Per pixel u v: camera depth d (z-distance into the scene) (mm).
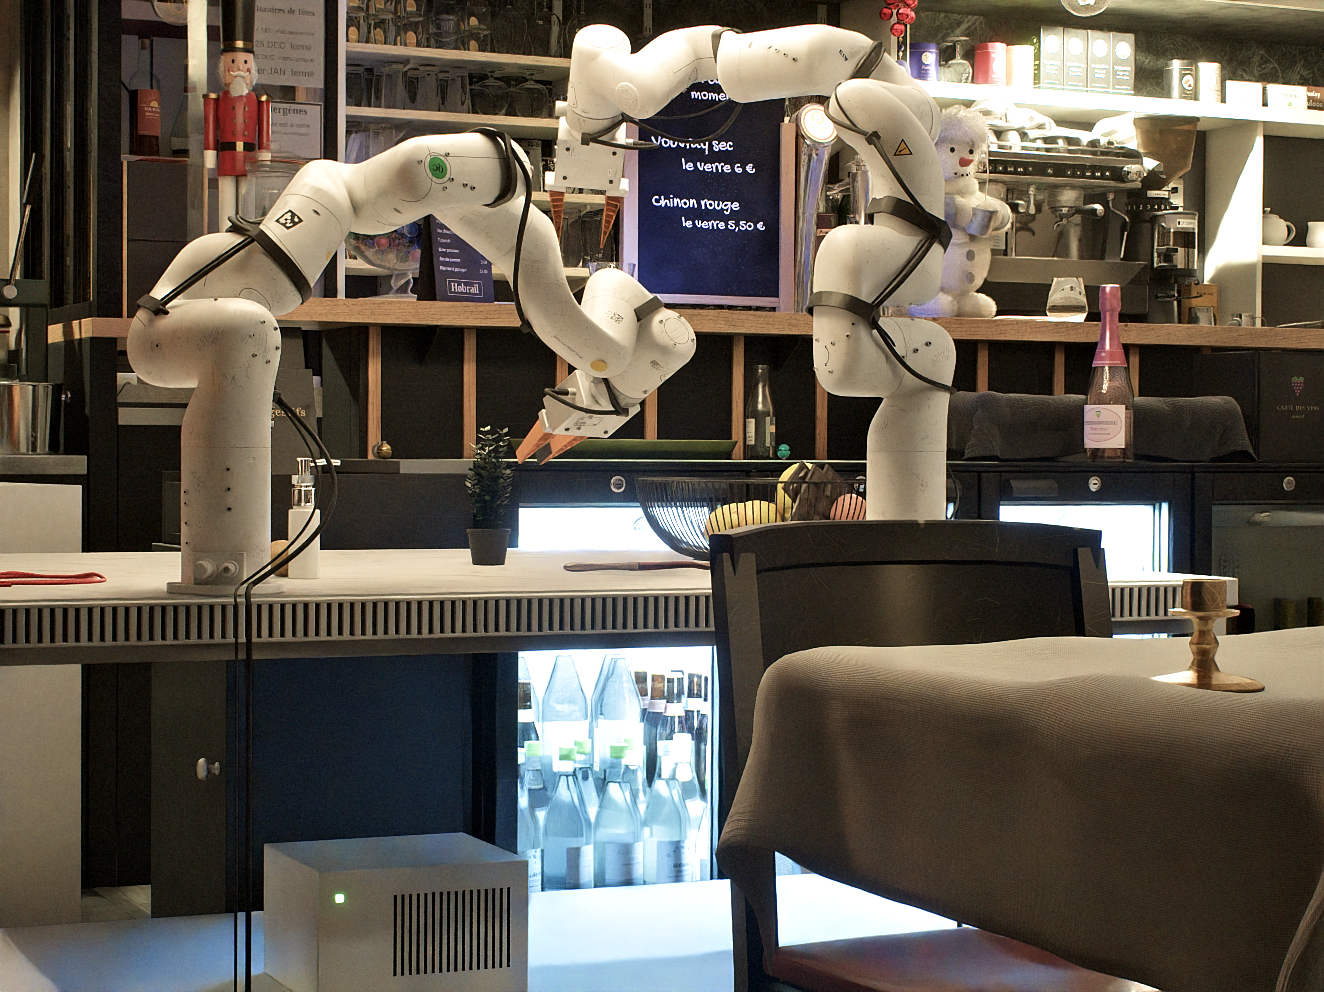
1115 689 1664
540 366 4740
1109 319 4667
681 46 3367
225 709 4005
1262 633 2257
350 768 4085
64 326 5609
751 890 2015
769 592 2501
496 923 3289
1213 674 1843
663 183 5030
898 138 3071
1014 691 1745
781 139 5130
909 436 3081
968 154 5129
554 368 4751
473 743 4204
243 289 2821
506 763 4133
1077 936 1664
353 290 6620
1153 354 5313
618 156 3460
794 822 1971
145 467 5445
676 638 2940
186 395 5875
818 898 4013
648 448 4674
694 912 3885
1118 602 3130
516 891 3299
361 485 4085
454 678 4157
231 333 2736
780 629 2505
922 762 1837
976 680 1804
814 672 1968
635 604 2878
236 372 2742
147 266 5450
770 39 3203
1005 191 6936
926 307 5062
